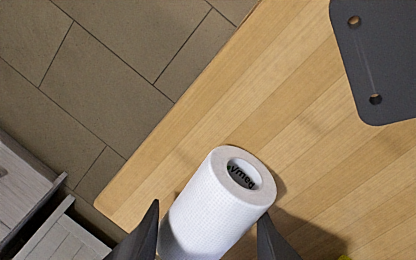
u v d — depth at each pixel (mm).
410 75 176
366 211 229
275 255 190
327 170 223
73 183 1457
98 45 1146
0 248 1161
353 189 224
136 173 263
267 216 222
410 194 216
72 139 1351
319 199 234
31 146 1426
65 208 1434
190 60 1091
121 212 286
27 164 1332
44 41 1190
